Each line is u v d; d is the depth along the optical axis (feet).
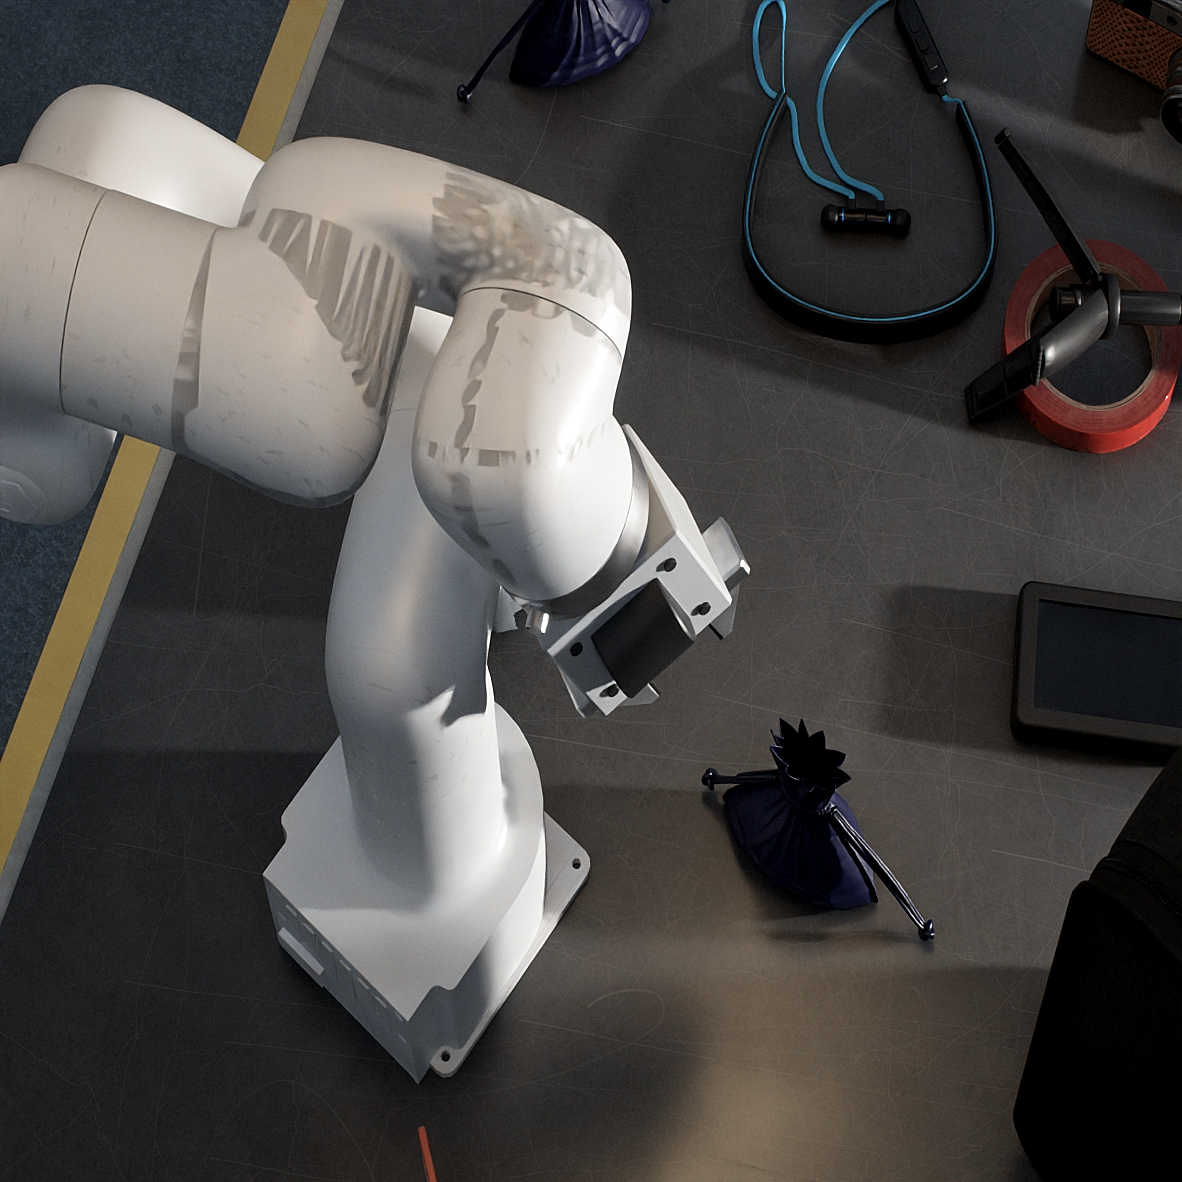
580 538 3.961
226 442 3.913
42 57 9.323
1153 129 5.775
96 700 5.349
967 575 5.409
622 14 5.767
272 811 5.258
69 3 9.401
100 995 5.132
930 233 5.694
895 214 5.667
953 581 5.405
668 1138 5.011
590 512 3.954
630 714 5.316
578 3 5.705
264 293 3.887
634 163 5.770
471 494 3.858
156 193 4.321
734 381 5.577
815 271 5.667
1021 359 5.488
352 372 3.897
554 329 3.899
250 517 5.487
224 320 3.879
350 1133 5.027
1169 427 5.519
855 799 5.243
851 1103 5.028
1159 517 5.447
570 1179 4.987
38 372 3.927
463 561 4.421
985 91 5.818
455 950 4.884
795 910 5.165
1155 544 5.426
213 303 3.884
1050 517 5.452
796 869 5.072
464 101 5.805
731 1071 5.055
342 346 3.889
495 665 5.359
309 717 5.327
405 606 4.363
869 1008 5.093
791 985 5.112
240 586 5.432
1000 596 5.391
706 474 5.502
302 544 5.463
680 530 4.170
